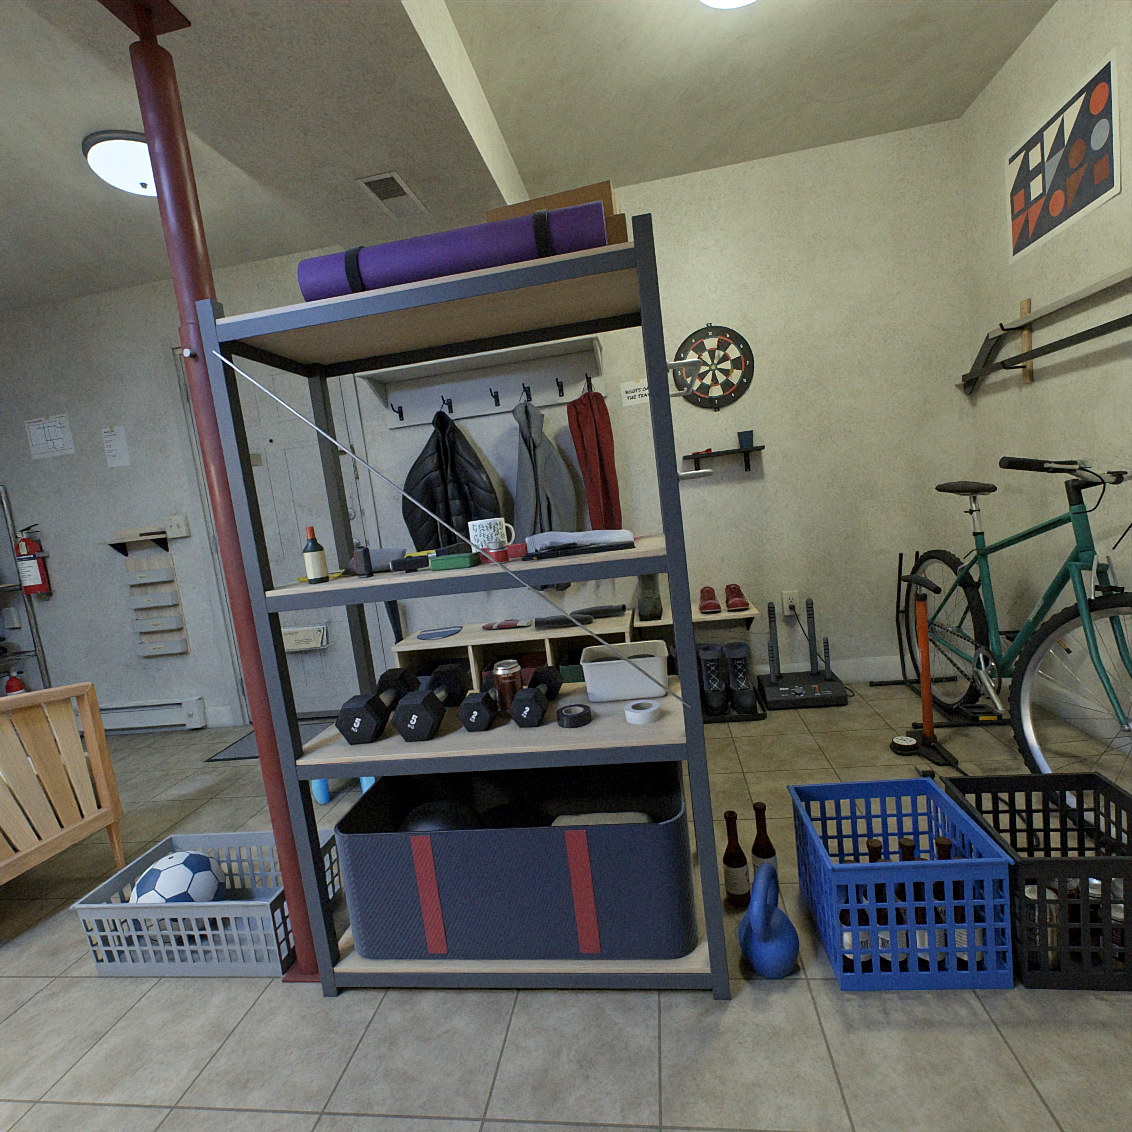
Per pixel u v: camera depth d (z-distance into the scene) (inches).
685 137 95.21
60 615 136.86
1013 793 55.83
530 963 50.66
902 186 101.95
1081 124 73.65
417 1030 48.71
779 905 57.69
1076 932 48.32
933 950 46.24
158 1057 49.23
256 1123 42.68
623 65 77.38
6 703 66.34
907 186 101.84
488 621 122.47
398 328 53.08
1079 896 48.49
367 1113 42.40
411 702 51.11
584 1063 44.11
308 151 69.25
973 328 102.06
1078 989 45.10
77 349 127.69
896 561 109.81
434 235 45.43
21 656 138.13
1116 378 72.38
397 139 69.06
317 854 52.44
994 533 102.26
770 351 108.26
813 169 103.53
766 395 109.32
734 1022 45.92
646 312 42.07
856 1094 39.62
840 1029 44.30
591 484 109.95
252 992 54.96
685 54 76.78
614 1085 42.21
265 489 125.70
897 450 107.38
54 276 115.66
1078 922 48.88
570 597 119.38
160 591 132.02
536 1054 45.30
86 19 48.76
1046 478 87.21
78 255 108.76
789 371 108.24
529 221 43.94
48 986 59.04
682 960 48.98
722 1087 41.15
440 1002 51.21
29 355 129.49
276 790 53.87
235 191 94.76
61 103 72.09
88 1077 48.17
